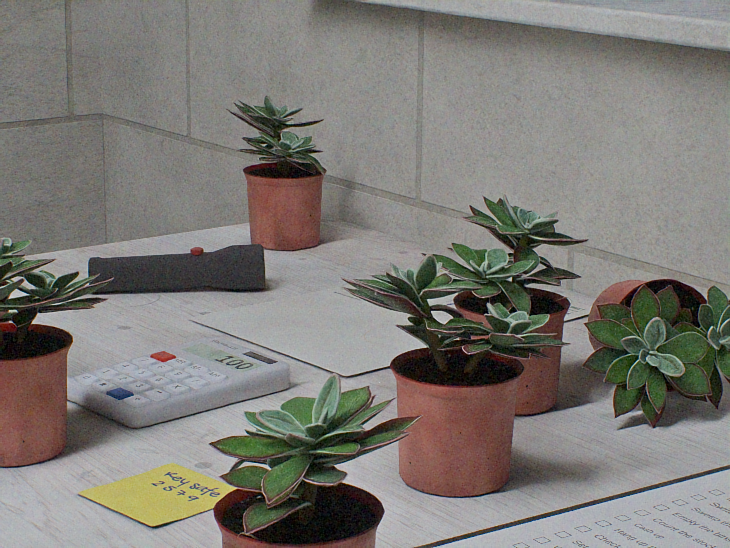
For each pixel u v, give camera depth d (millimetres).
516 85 1546
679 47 1378
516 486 1053
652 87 1409
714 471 1073
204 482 1048
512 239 1212
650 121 1417
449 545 952
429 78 1648
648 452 1115
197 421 1165
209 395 1184
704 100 1365
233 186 1972
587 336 1379
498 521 998
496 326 1007
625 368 1164
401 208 1715
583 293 1514
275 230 1651
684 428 1162
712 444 1131
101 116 2212
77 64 2175
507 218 1218
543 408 1187
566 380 1264
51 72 2154
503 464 1044
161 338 1360
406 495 1037
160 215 2123
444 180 1652
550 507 1020
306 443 762
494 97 1574
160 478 1057
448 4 1554
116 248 1661
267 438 785
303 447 779
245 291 1506
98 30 2183
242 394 1205
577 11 1419
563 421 1174
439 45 1628
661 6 1414
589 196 1490
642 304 1168
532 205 1553
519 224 1199
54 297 1068
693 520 991
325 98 1795
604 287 1491
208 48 1973
